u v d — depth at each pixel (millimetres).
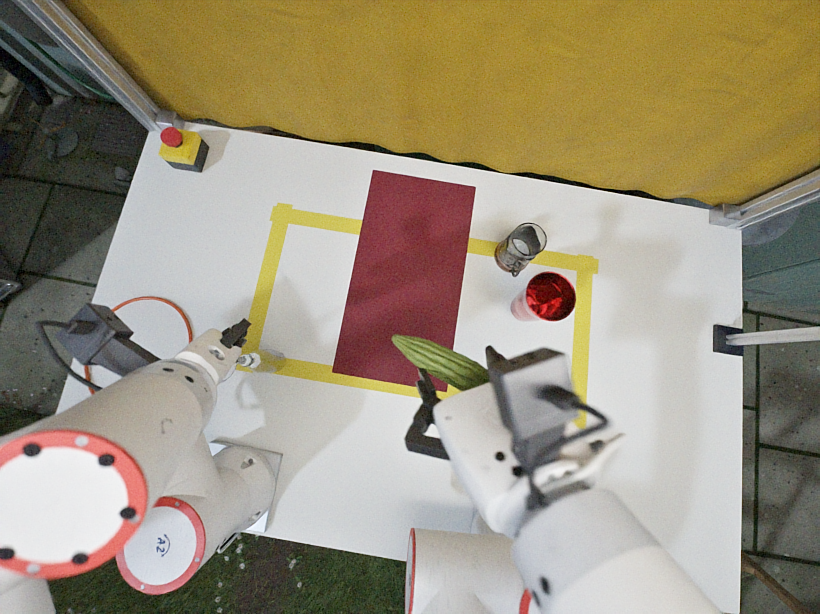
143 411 208
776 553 1374
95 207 1570
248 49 569
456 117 636
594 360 703
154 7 511
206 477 484
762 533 1387
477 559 453
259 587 1317
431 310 712
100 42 603
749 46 426
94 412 187
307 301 712
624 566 160
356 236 739
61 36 546
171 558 423
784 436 1456
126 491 174
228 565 1326
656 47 453
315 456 660
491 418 268
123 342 304
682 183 707
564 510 188
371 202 750
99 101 1662
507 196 762
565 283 605
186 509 434
